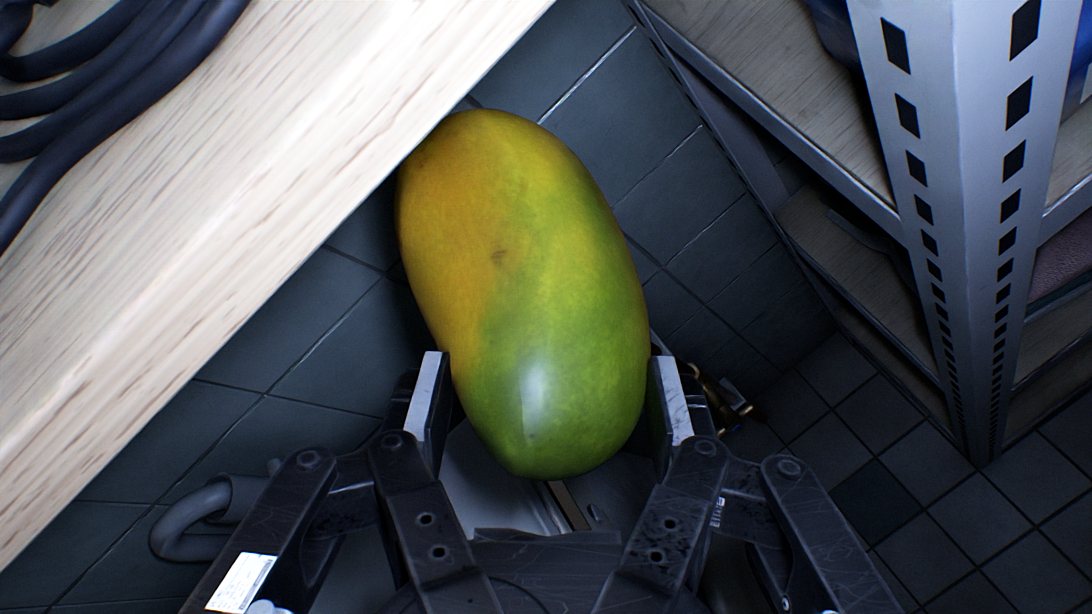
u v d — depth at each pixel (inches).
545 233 8.31
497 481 20.52
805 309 43.27
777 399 50.06
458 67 4.98
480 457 21.05
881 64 8.27
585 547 5.76
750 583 25.05
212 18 5.27
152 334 5.29
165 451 23.14
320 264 20.79
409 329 25.06
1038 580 40.21
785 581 6.38
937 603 42.16
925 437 44.92
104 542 24.88
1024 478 41.85
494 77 19.21
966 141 8.24
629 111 22.85
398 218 9.51
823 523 5.98
